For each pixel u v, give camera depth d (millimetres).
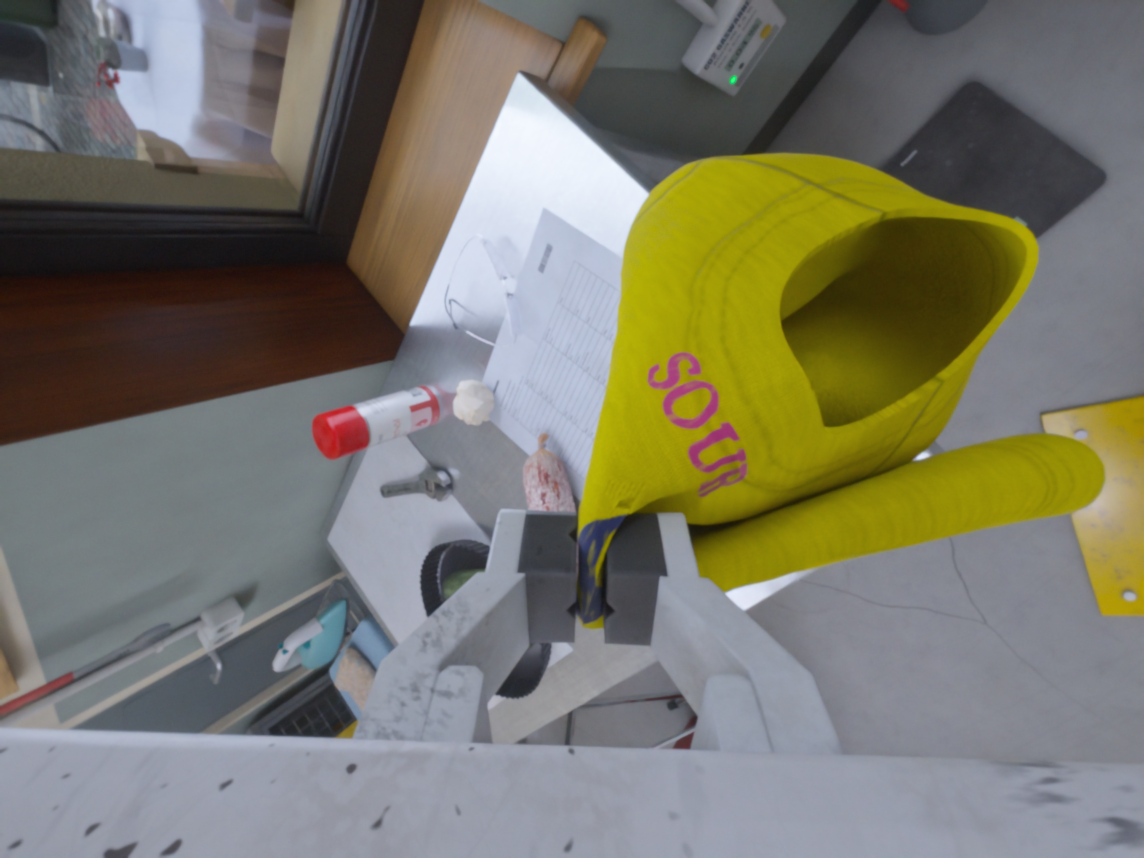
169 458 670
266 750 52
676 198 157
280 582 1258
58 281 638
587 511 89
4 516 566
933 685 1339
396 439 896
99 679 966
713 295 116
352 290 903
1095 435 1019
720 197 147
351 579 1155
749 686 65
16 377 546
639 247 145
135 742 53
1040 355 1043
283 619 1599
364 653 1225
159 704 1438
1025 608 1175
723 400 97
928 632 1310
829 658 1485
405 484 901
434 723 61
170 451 661
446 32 673
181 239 707
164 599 942
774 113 1102
